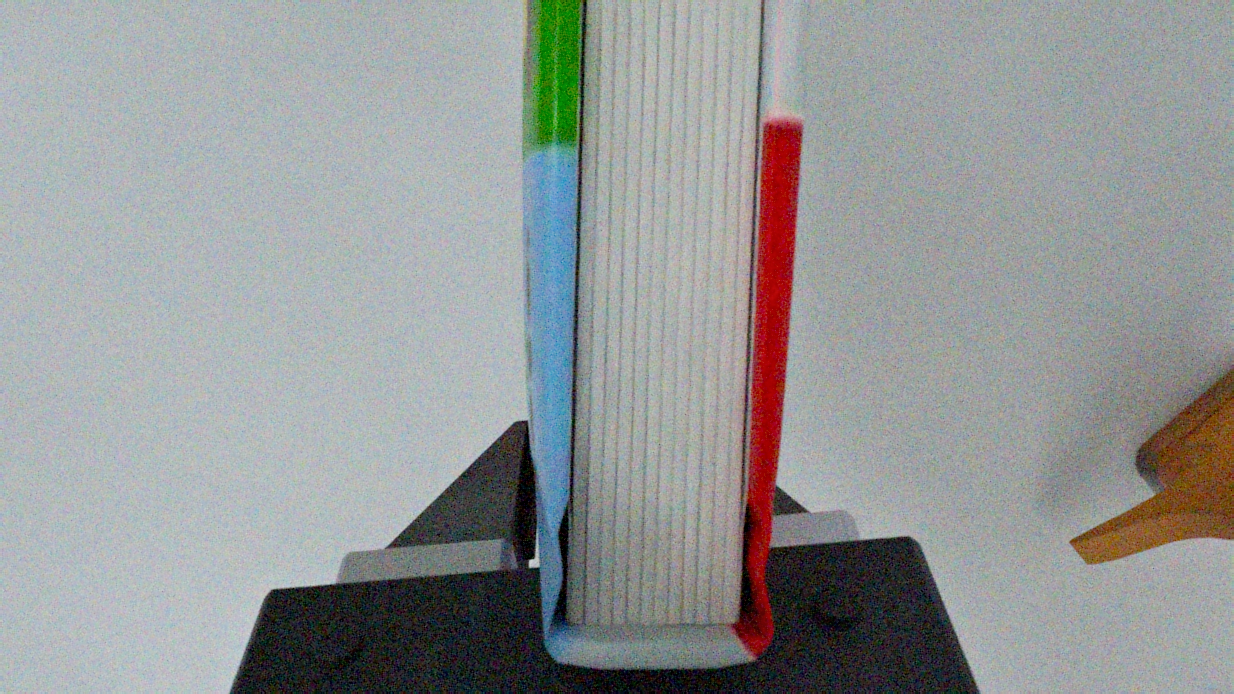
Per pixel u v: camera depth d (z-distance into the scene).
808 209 0.454
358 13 0.432
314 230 0.443
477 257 0.449
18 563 0.456
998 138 0.454
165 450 0.453
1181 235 0.465
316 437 0.456
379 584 0.130
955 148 0.454
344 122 0.438
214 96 0.433
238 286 0.445
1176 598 0.489
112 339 0.445
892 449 0.471
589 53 0.096
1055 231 0.461
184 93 0.432
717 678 0.112
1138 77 0.454
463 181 0.444
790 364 0.463
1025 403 0.472
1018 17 0.447
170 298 0.444
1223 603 0.491
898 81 0.448
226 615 0.465
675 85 0.097
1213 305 0.470
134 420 0.450
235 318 0.447
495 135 0.442
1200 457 0.455
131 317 0.444
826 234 0.456
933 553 0.479
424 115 0.439
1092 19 0.449
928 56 0.447
